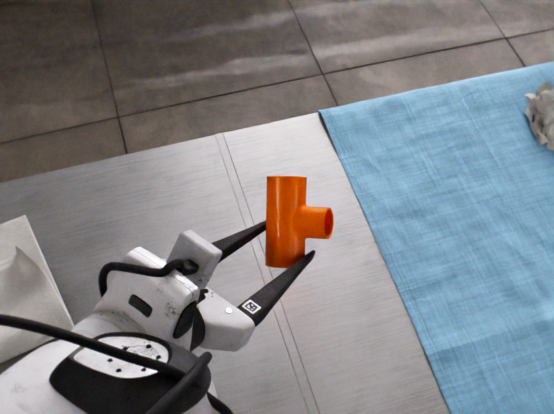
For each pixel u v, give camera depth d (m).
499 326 0.870
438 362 0.845
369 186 0.983
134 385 0.497
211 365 0.843
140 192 0.975
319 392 0.827
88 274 0.906
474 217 0.957
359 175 0.992
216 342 0.691
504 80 1.085
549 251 0.930
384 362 0.848
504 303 0.889
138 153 1.010
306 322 0.875
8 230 0.937
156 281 0.603
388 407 0.818
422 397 0.824
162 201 0.967
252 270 0.912
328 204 0.968
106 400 0.496
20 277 0.894
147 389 0.497
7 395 0.530
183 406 0.498
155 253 0.924
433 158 1.010
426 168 1.000
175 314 0.600
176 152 1.012
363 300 0.891
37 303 0.859
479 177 0.993
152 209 0.960
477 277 0.909
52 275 0.904
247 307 0.717
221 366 0.843
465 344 0.856
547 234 0.943
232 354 0.851
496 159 1.010
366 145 1.020
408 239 0.938
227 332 0.685
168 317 0.602
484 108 1.058
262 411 0.814
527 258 0.923
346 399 0.823
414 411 0.815
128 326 0.610
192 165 1.000
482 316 0.879
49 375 0.548
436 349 0.853
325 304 0.888
